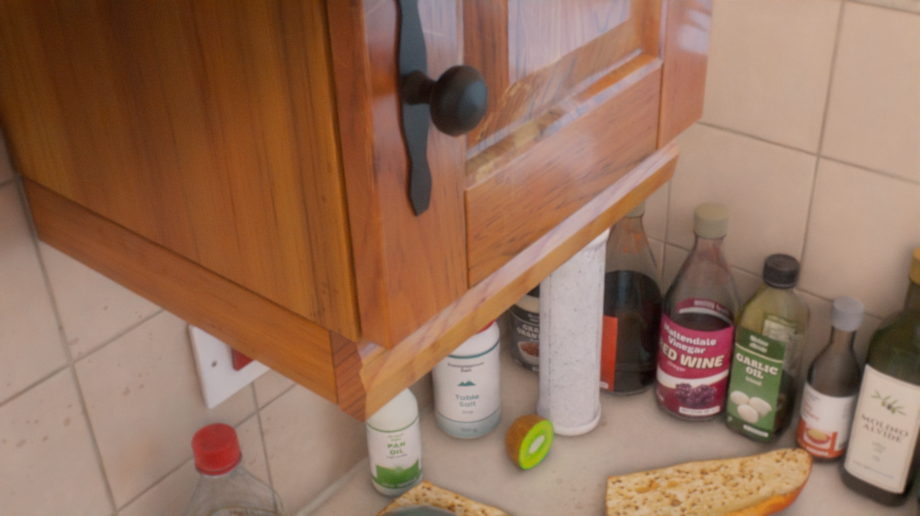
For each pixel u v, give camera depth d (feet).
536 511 3.418
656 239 3.836
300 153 1.567
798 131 3.275
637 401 3.853
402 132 1.509
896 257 3.252
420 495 3.332
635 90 2.035
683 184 3.644
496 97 1.695
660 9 2.027
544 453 3.605
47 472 2.568
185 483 2.965
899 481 3.299
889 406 3.189
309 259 1.676
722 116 3.425
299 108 1.521
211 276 1.902
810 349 3.609
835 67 3.110
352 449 3.558
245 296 1.856
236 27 1.531
